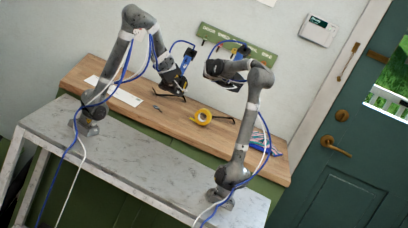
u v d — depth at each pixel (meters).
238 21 2.628
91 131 2.132
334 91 2.671
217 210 2.038
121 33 2.022
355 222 2.921
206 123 2.513
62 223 2.632
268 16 2.604
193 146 2.411
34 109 2.906
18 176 2.638
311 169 2.842
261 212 2.151
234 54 2.683
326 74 2.664
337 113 2.721
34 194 2.528
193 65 2.726
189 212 1.956
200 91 2.766
